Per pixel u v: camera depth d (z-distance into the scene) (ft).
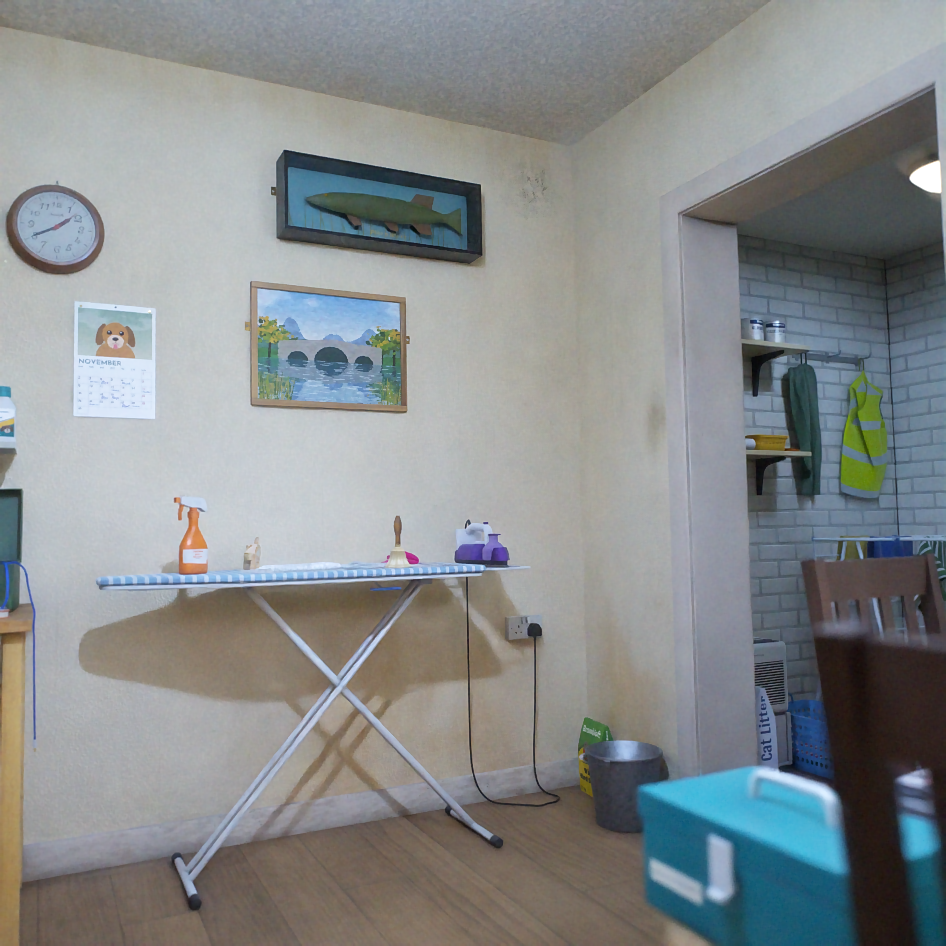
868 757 1.954
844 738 1.977
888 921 1.950
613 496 10.711
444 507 10.460
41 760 8.394
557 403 11.269
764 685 11.228
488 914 7.344
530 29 8.903
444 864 8.458
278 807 9.322
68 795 8.477
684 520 9.454
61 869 8.365
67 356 8.729
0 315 8.488
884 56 7.318
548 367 11.244
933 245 13.496
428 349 10.503
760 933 2.996
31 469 8.520
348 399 9.985
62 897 7.853
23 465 8.491
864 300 13.990
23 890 8.025
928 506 13.524
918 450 13.683
